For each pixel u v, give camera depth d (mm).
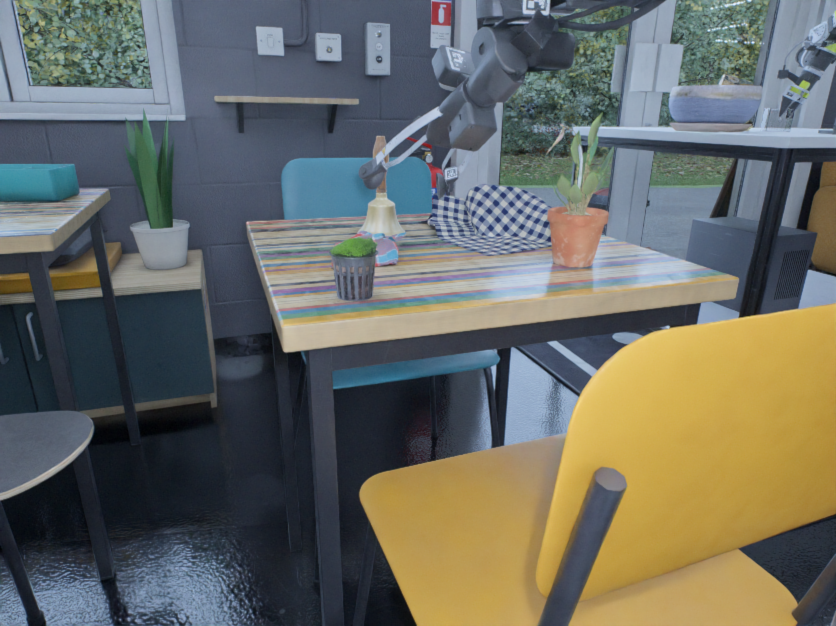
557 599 352
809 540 1332
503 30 629
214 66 1929
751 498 399
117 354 1573
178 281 1703
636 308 687
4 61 1894
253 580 1198
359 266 600
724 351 313
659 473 343
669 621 576
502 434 1366
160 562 1243
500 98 642
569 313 655
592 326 711
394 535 689
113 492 1468
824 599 555
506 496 762
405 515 722
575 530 326
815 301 2312
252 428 1773
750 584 623
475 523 712
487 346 668
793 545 1316
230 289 2192
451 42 2166
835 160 1592
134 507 1414
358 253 592
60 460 823
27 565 1230
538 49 617
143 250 1794
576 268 761
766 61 2794
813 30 1864
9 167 1328
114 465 1580
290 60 2001
